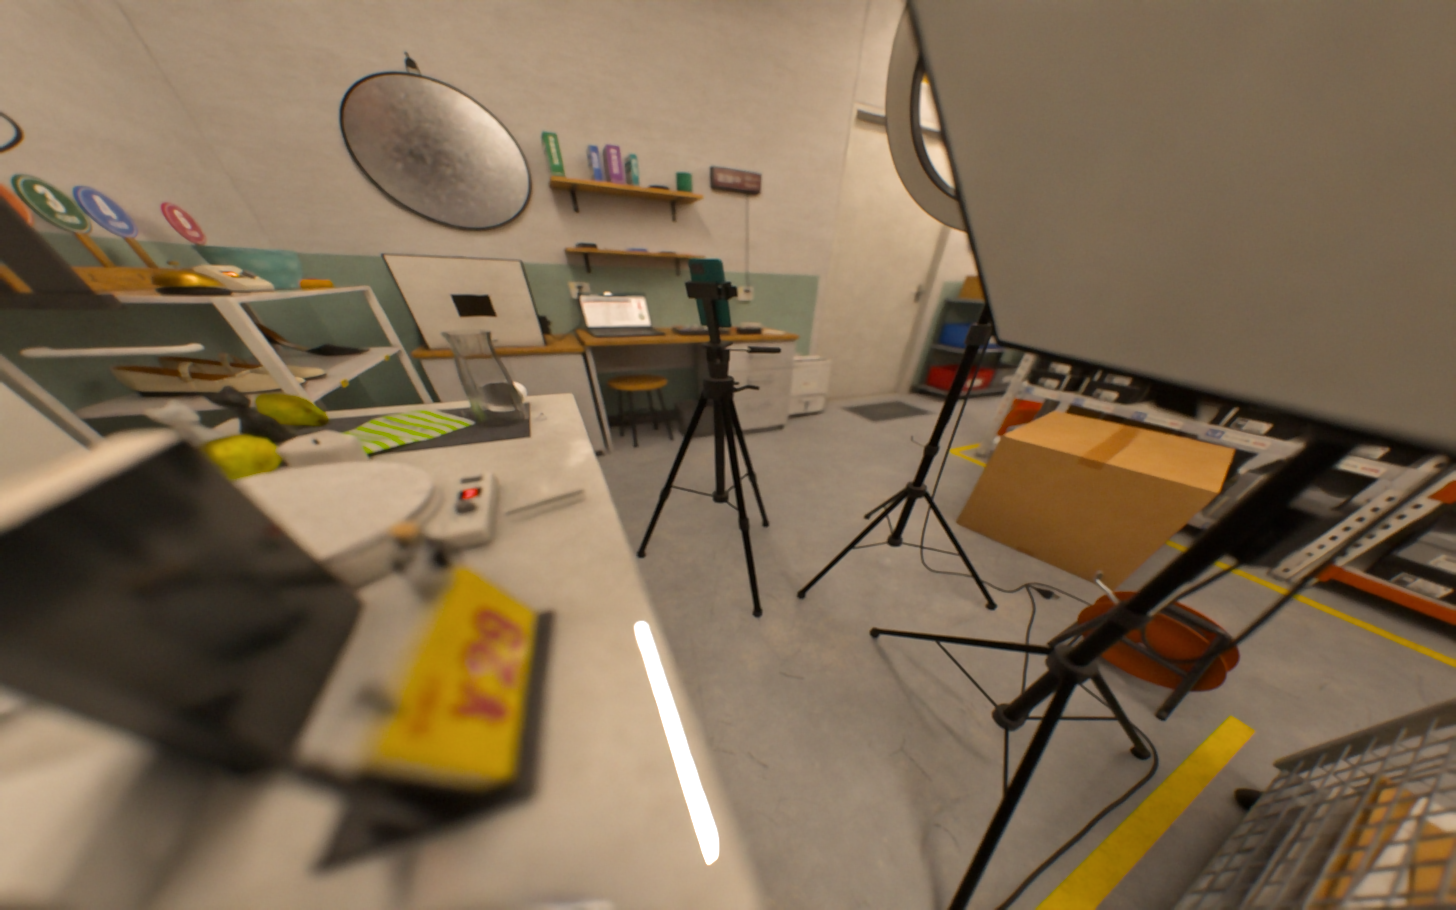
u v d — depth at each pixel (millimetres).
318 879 178
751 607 1125
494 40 1372
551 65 1461
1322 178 167
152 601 177
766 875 619
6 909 93
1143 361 309
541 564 376
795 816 688
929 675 946
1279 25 155
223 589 210
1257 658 1021
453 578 244
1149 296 272
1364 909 345
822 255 2344
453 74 1379
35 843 157
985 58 285
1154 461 1133
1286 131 169
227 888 175
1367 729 615
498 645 246
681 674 928
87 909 153
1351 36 141
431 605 225
